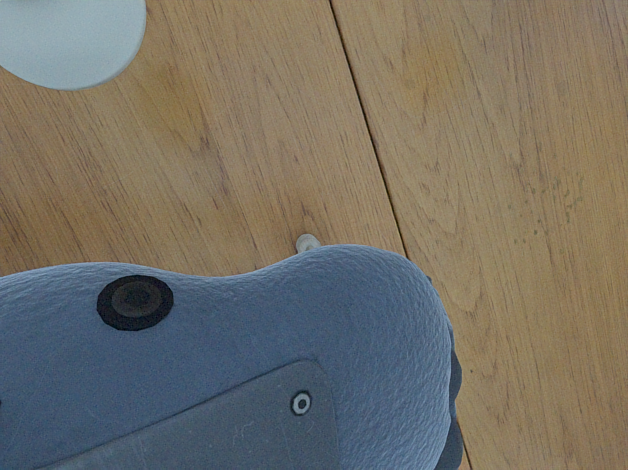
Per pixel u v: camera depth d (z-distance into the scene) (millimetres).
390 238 299
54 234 260
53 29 144
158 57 251
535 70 294
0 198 251
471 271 316
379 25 269
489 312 326
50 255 262
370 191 290
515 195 310
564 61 296
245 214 278
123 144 257
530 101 297
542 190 313
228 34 255
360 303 51
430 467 63
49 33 145
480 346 330
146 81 252
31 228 257
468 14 278
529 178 309
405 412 53
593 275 336
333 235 292
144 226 269
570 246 327
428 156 292
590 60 299
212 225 276
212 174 270
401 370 52
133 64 249
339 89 273
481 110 292
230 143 268
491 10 280
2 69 238
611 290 342
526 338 336
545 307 334
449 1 274
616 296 344
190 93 258
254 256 285
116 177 260
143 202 266
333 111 275
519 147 303
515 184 308
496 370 337
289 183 279
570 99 302
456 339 325
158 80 253
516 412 349
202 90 259
